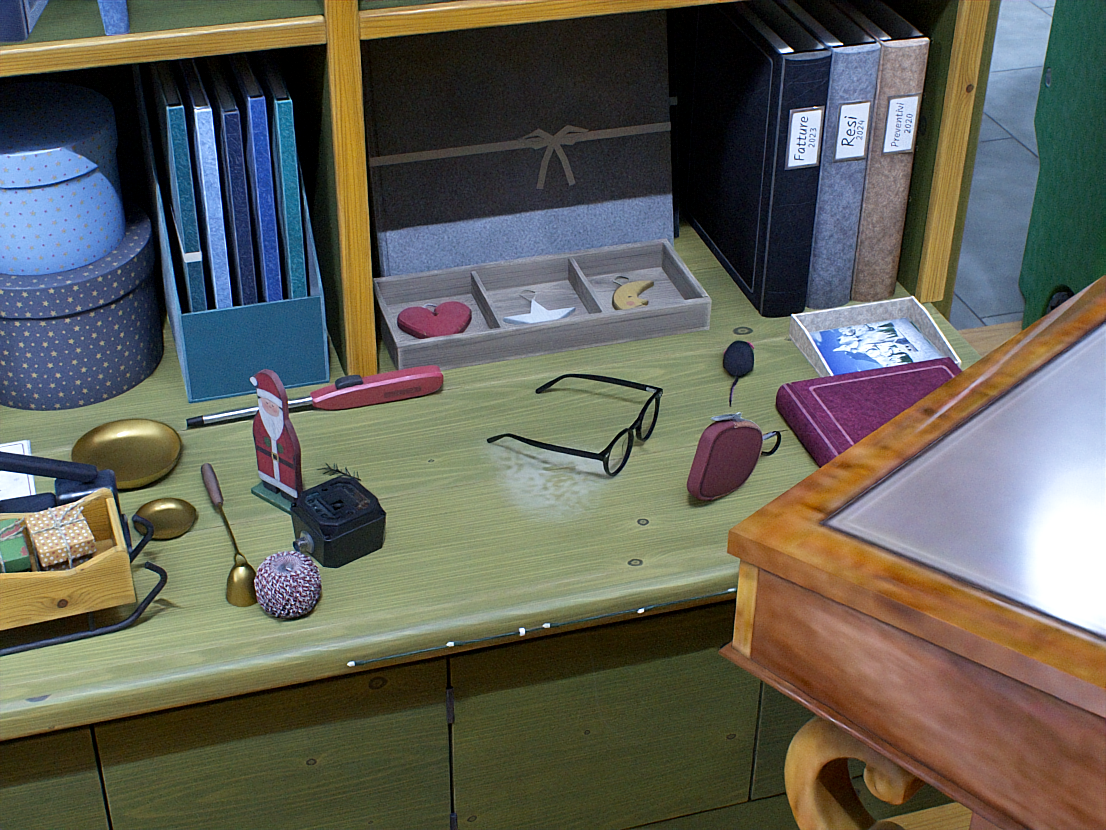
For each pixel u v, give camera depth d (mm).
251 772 1640
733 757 1831
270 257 1798
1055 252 2666
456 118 1991
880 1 1974
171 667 1515
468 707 1677
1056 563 1074
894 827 1211
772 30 1986
